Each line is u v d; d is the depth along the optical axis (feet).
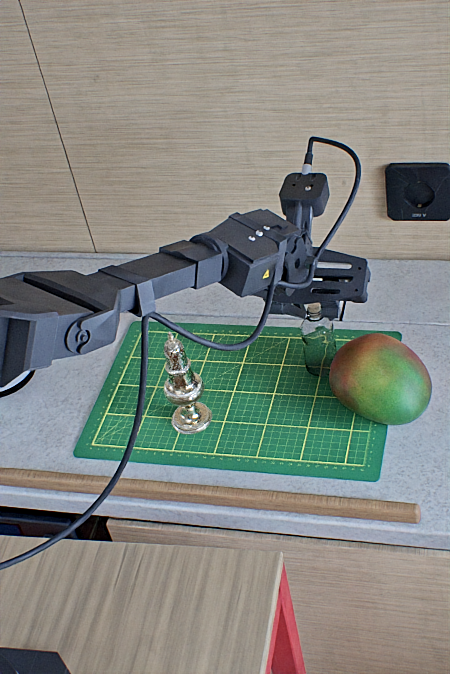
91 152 4.354
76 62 4.056
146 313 2.578
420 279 4.217
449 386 3.718
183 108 4.089
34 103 4.245
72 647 3.006
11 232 4.797
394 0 3.571
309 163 3.480
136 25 3.878
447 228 4.195
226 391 3.869
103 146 4.316
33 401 4.010
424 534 3.250
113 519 3.736
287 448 3.596
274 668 3.485
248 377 3.910
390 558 3.461
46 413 3.945
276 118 4.020
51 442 3.818
